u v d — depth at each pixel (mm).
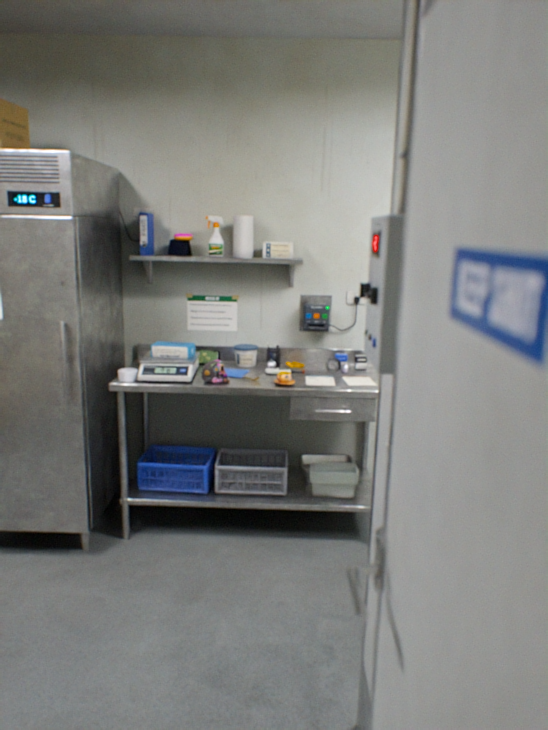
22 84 3369
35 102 3389
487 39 658
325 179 3445
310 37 3270
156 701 2198
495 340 605
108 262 3284
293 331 3650
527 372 525
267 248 3364
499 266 600
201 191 3477
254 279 3585
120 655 2429
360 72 3313
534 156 523
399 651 1036
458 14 777
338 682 2311
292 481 3559
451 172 789
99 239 3116
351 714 2159
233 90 3350
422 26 991
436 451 826
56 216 2777
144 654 2438
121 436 3182
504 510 570
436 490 820
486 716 603
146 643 2502
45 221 2724
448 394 774
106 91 3367
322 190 3460
